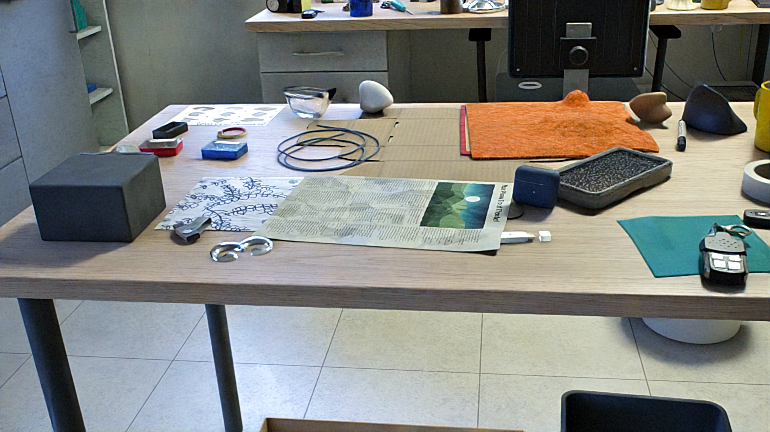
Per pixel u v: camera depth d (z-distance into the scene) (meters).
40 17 2.690
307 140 1.251
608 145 1.152
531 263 0.846
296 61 2.478
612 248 0.871
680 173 1.069
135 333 2.169
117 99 3.319
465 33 3.061
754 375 1.873
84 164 0.981
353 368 1.972
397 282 0.820
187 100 3.331
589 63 2.237
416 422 1.768
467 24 2.329
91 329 2.198
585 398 1.361
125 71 3.313
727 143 1.173
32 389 1.946
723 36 2.938
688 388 1.838
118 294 0.859
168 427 1.788
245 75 3.250
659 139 1.203
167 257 0.898
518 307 0.800
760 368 1.897
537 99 2.453
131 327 2.199
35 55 2.665
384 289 0.812
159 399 1.887
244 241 0.917
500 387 1.874
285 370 1.976
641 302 0.779
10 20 2.523
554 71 2.286
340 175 1.107
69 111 2.884
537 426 1.738
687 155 1.133
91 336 2.164
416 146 1.212
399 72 2.733
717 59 2.975
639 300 0.779
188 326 2.191
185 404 1.865
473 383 1.893
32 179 2.660
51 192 0.922
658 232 0.886
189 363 2.023
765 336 2.022
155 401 1.880
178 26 3.201
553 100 2.435
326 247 0.904
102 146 3.414
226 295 0.841
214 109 1.465
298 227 0.955
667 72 3.020
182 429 1.780
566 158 1.134
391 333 2.114
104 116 3.360
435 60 3.120
